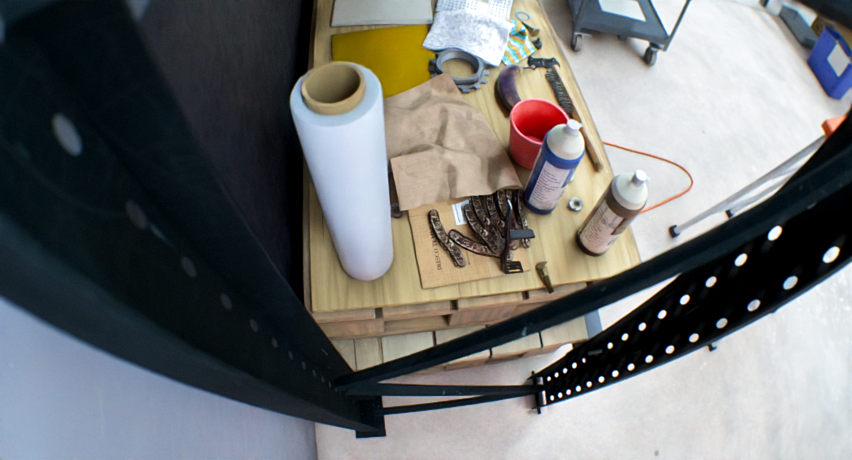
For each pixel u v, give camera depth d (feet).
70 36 0.395
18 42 0.335
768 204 0.786
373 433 4.091
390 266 2.443
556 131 2.105
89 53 0.431
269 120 2.403
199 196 0.777
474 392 2.917
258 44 2.167
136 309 0.664
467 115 2.820
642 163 5.593
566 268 2.456
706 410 4.133
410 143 2.789
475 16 3.129
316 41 3.222
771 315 4.624
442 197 2.576
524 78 3.083
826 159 0.915
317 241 2.496
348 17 3.330
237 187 1.776
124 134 0.587
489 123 2.885
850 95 7.176
